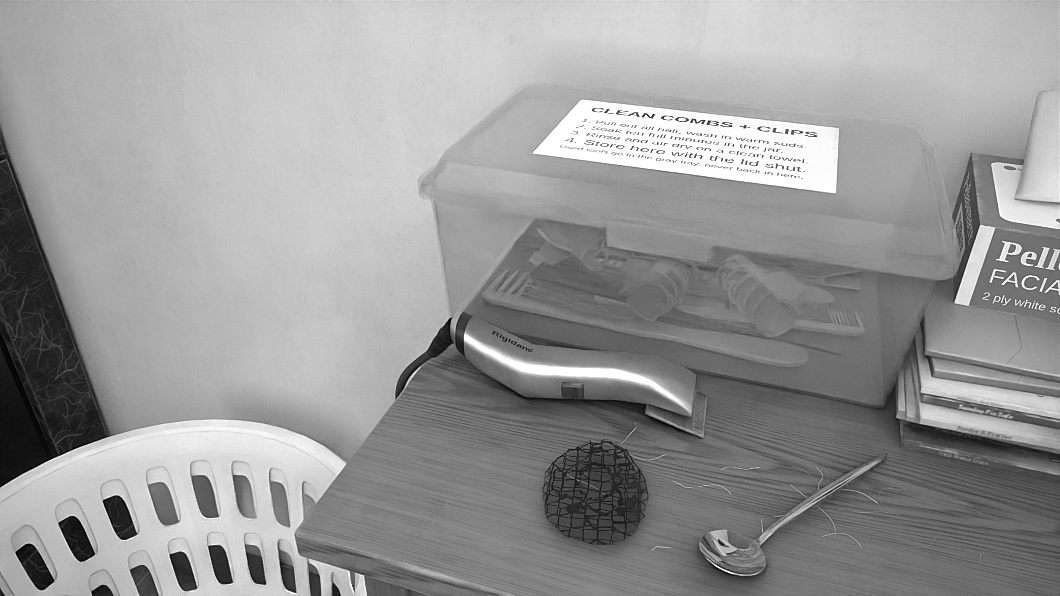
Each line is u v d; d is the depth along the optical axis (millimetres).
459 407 477
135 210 902
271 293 897
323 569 986
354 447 983
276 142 789
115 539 973
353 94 732
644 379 452
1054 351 451
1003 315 482
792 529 398
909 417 441
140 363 1041
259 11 721
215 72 771
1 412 1125
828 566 379
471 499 415
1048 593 366
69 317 1043
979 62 553
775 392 490
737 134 527
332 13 698
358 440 974
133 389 1075
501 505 411
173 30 763
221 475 985
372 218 796
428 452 444
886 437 455
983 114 569
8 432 1146
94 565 964
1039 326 472
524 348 478
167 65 786
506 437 455
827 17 571
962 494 418
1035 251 460
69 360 1054
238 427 961
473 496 416
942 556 384
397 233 795
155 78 799
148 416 1095
